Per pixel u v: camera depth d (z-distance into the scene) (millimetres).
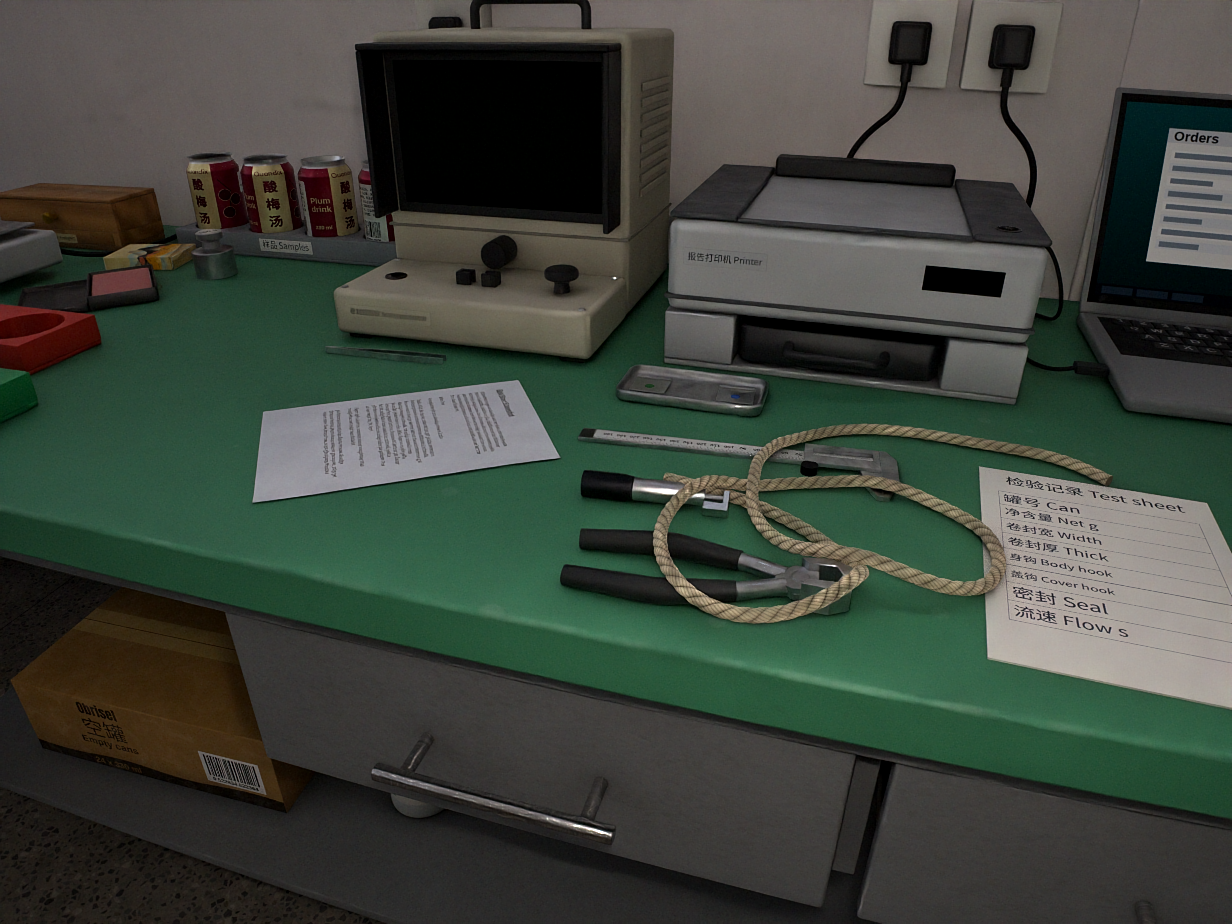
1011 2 810
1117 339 775
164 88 1170
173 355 777
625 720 518
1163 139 798
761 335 721
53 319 800
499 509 540
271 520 527
